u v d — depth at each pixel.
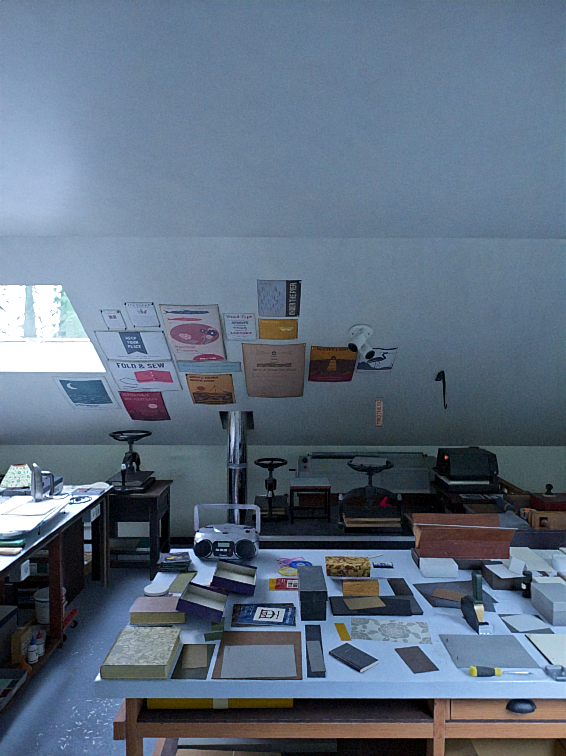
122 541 4.839
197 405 4.748
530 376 4.338
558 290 3.457
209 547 2.792
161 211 2.538
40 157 1.858
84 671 3.258
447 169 1.961
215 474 5.466
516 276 3.346
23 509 3.389
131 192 2.248
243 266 3.272
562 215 2.582
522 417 4.939
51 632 3.510
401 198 2.317
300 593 2.178
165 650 1.873
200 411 4.842
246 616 2.205
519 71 1.291
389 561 2.833
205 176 2.046
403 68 1.279
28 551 2.990
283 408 4.794
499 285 3.416
